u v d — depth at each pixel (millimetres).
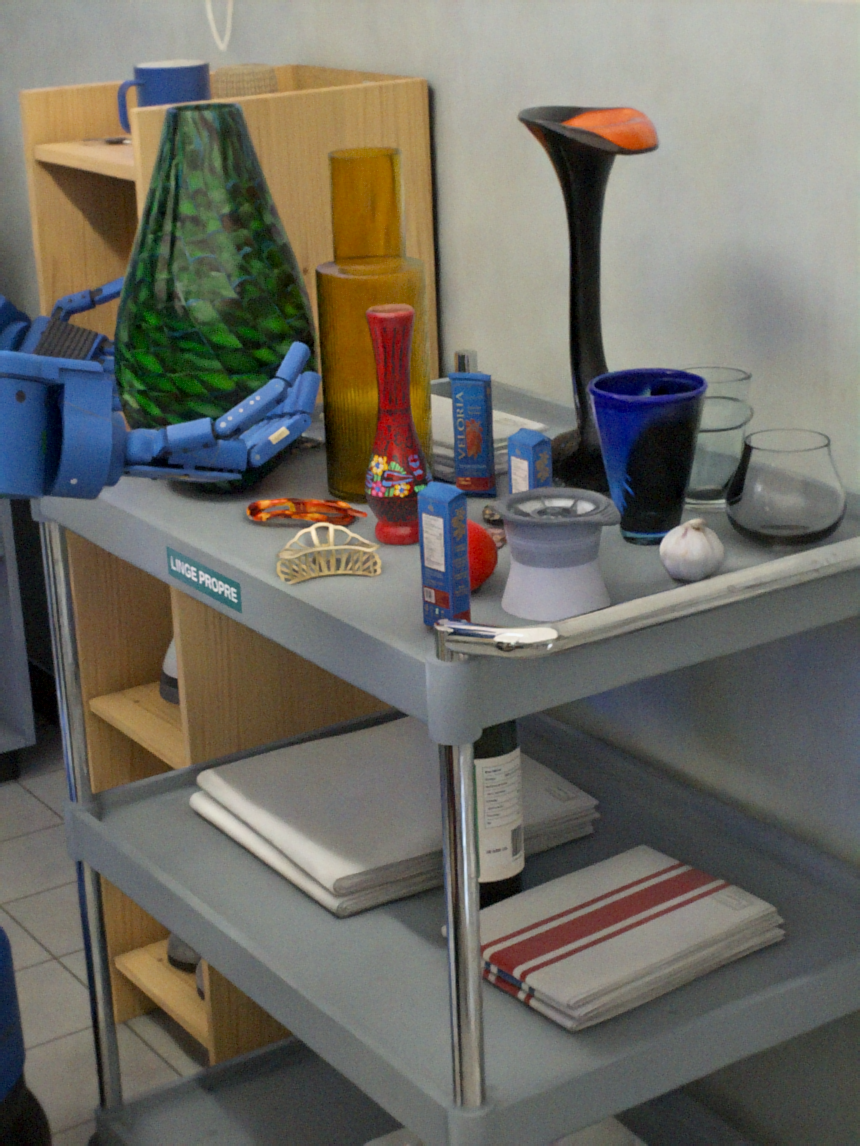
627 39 2073
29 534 3693
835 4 1833
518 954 1796
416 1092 1635
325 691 2487
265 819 2048
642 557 1751
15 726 3525
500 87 2264
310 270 2333
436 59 2352
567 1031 1738
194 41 2811
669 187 2067
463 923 1536
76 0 3083
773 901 1936
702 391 1730
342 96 2301
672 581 1691
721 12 1954
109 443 1438
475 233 2361
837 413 1938
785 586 1531
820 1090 2172
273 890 1997
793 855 1997
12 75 3332
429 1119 1627
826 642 2018
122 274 2521
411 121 2358
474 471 1920
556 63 2174
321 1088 2330
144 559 1850
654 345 2139
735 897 1877
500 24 2240
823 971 1770
